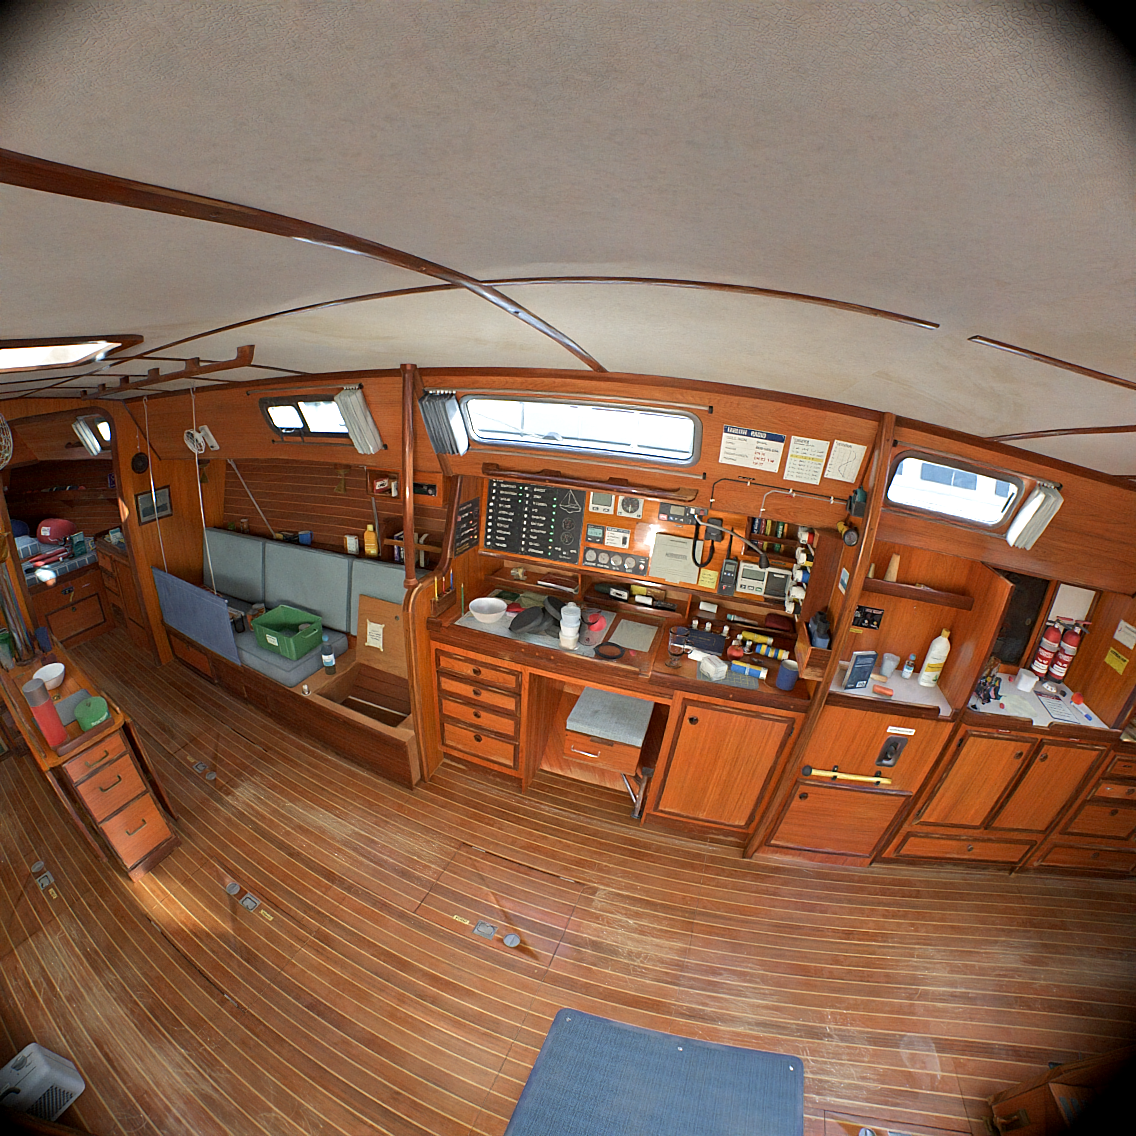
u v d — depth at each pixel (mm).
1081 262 169
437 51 131
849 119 140
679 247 412
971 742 1263
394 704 2635
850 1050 861
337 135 195
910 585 1438
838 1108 709
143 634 2762
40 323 439
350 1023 999
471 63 141
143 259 327
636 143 214
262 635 2337
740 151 200
